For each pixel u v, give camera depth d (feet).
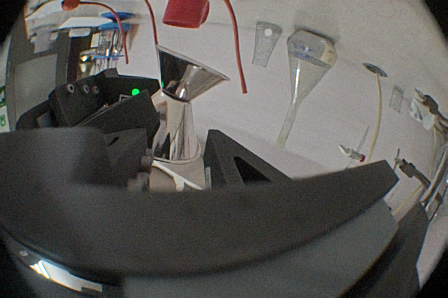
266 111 2.203
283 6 0.853
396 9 0.208
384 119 1.506
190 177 2.334
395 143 1.488
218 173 0.182
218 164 0.182
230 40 2.064
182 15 0.812
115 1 0.979
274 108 2.146
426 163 1.183
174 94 0.300
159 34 2.459
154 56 2.644
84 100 0.258
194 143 0.364
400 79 0.848
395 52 0.541
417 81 0.579
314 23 0.935
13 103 2.298
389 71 0.901
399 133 1.421
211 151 0.209
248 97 2.242
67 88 0.194
